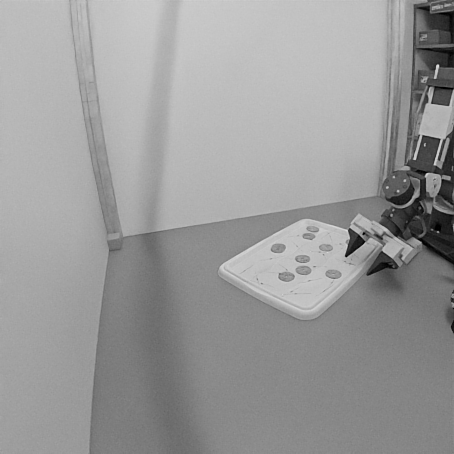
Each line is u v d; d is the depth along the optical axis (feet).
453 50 8.615
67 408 1.099
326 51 2.978
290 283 2.304
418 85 9.084
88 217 2.251
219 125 2.995
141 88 2.667
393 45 3.024
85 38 2.259
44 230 1.301
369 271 2.138
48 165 1.467
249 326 1.930
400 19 2.905
